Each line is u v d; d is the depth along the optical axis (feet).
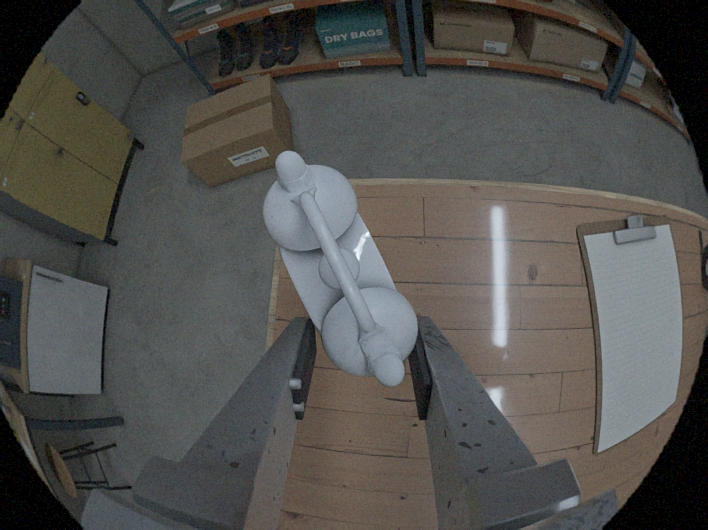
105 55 4.871
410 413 1.195
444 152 4.234
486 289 1.247
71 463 4.037
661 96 3.150
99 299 4.485
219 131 4.030
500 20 3.386
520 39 3.878
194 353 4.291
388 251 1.363
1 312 2.334
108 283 4.953
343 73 4.911
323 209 0.277
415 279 1.315
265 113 3.933
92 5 3.185
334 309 0.288
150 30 4.911
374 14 3.780
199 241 4.684
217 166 4.363
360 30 3.959
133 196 5.271
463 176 4.104
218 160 4.236
